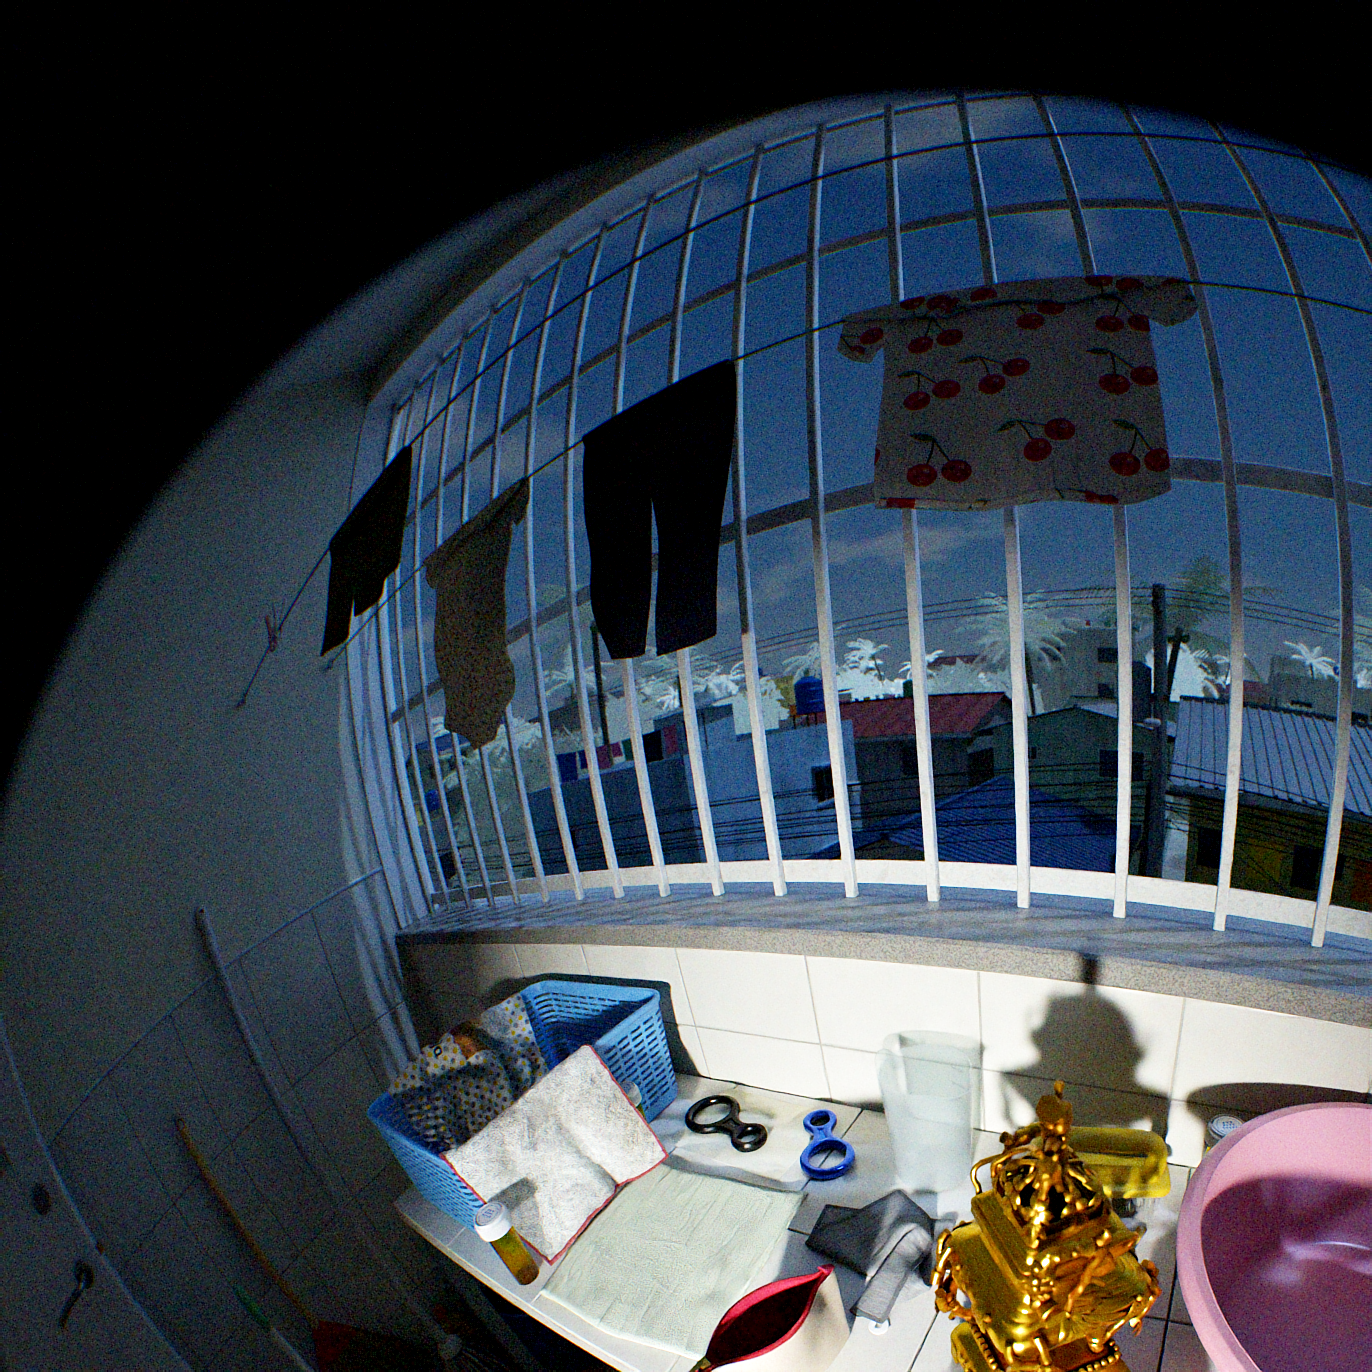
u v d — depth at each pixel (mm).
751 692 617
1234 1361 340
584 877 876
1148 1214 614
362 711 738
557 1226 608
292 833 682
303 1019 809
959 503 339
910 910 681
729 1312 432
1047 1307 334
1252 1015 555
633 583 439
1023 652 519
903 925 644
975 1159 701
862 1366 496
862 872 724
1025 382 253
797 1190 672
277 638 324
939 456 313
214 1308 570
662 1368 489
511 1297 555
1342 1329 476
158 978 434
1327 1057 547
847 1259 581
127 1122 379
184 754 346
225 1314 598
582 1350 1299
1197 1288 387
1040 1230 344
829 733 623
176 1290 474
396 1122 628
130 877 308
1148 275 148
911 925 642
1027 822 618
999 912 662
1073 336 216
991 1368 437
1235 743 499
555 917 827
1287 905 578
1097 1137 590
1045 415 266
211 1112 598
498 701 549
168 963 453
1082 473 293
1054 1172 328
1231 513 366
